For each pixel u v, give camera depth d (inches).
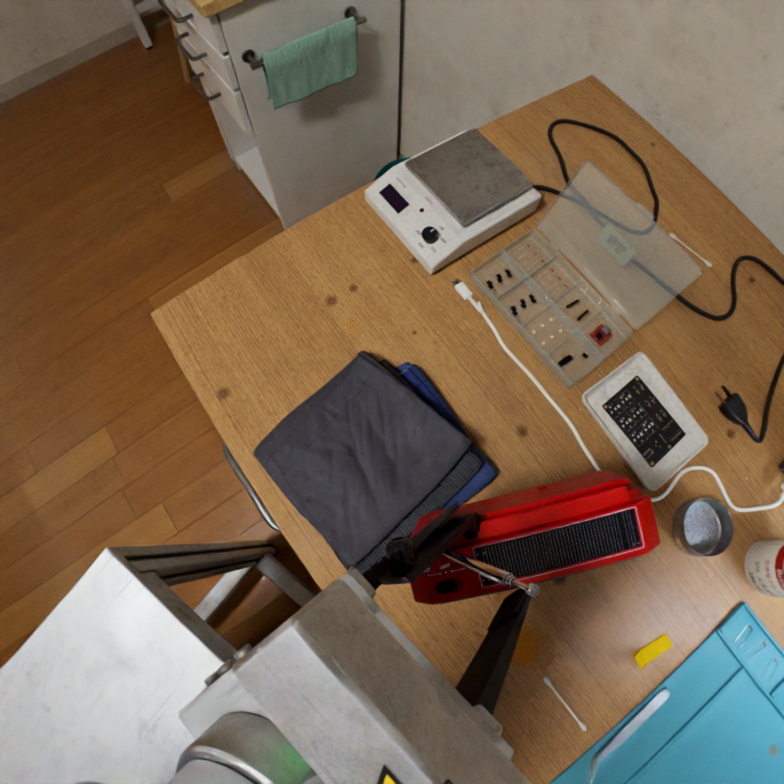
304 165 48.45
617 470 19.02
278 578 39.51
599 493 10.32
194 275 54.11
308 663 3.65
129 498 46.48
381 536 16.88
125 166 59.24
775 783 15.33
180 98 63.06
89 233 56.01
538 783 15.44
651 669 16.64
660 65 23.64
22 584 43.48
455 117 43.30
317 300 21.13
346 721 3.55
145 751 15.99
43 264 54.69
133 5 60.04
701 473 18.98
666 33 22.25
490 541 10.31
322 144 47.35
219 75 36.23
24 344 51.43
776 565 16.04
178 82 64.14
